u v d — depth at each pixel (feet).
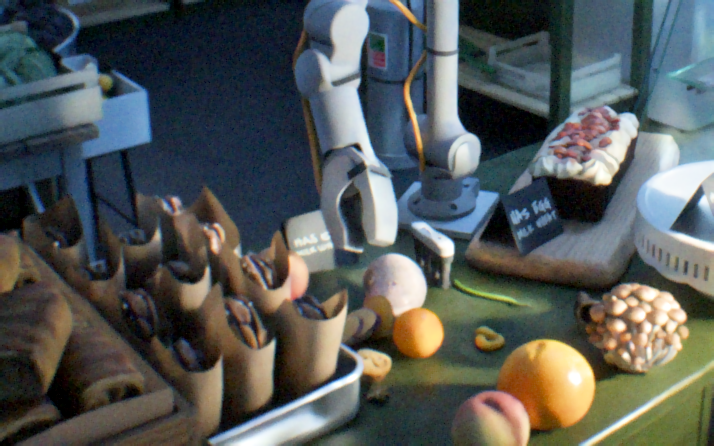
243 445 3.932
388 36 13.266
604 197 5.622
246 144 14.262
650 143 6.639
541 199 5.502
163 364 3.734
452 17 5.653
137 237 4.485
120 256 4.218
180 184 13.074
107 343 3.335
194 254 4.504
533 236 5.398
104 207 12.410
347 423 4.254
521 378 4.169
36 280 3.760
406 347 4.620
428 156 5.808
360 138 5.094
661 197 5.313
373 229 4.911
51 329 3.139
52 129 8.113
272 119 15.082
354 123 5.108
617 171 5.930
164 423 3.189
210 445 3.331
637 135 6.353
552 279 5.324
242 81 16.415
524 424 4.010
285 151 14.103
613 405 4.422
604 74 14.241
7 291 3.273
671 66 14.623
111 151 10.122
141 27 18.644
